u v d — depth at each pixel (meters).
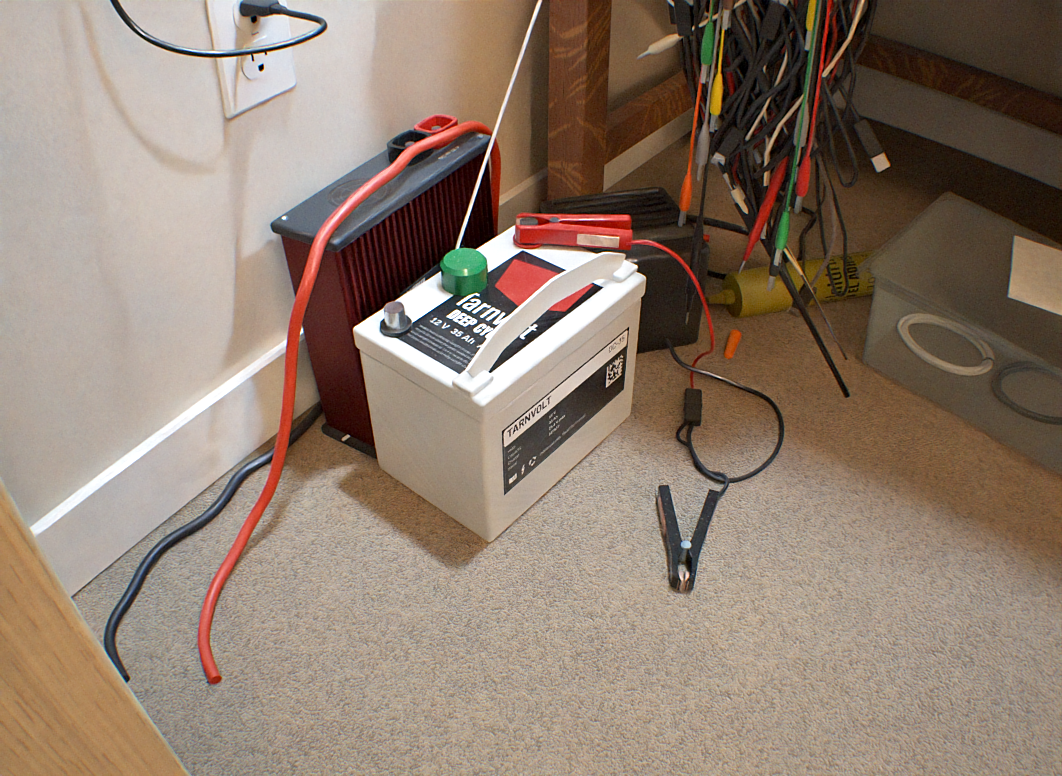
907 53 1.153
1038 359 0.903
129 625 0.652
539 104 0.961
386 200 0.685
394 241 0.702
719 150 0.734
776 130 0.694
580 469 0.785
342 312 0.691
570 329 0.677
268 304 0.752
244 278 0.716
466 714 0.608
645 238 0.828
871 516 0.742
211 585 0.673
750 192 0.743
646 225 0.849
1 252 0.518
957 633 0.650
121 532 0.691
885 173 1.206
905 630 0.655
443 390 0.639
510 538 0.727
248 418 0.771
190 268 0.664
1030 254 0.832
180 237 0.643
